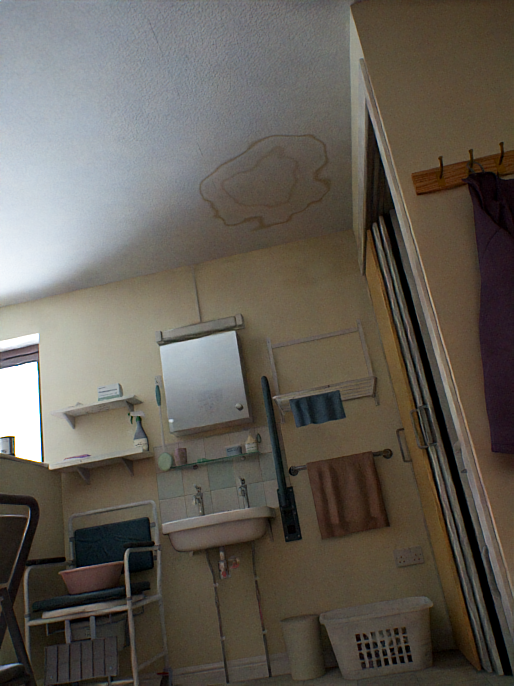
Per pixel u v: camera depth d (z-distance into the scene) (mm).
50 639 3014
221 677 3017
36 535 3085
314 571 3110
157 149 2667
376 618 2637
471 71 1942
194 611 3145
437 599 2980
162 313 3692
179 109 2453
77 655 2632
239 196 3126
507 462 1571
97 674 2584
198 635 3107
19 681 1211
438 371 2640
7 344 3878
